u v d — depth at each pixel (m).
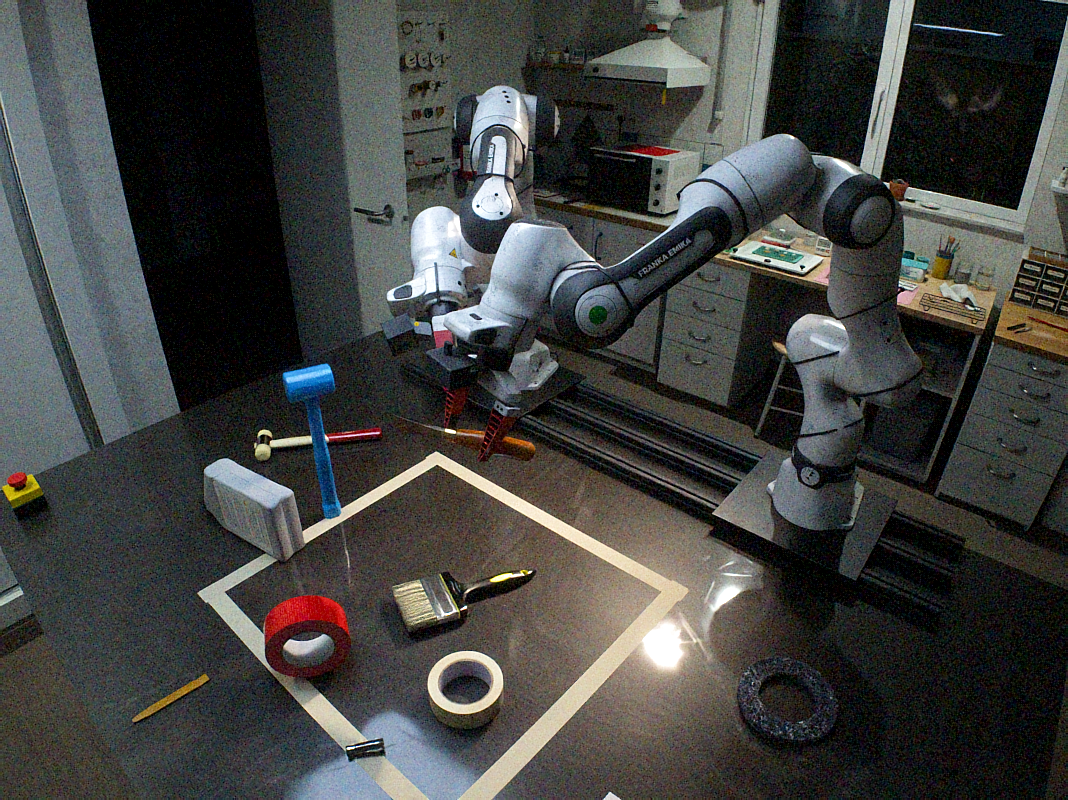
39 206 1.562
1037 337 2.188
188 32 4.769
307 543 1.239
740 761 0.864
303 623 0.921
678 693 0.965
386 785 0.832
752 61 3.085
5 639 1.819
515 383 0.933
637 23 3.236
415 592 1.101
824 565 1.148
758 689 0.951
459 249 1.098
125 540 1.224
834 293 1.027
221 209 5.539
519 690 0.970
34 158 1.512
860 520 1.253
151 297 4.421
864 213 0.829
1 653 1.818
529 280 0.872
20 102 1.439
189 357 3.623
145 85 4.371
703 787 0.832
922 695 0.941
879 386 1.035
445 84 3.252
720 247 0.828
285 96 2.500
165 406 2.058
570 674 0.996
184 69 4.857
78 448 1.886
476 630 1.069
